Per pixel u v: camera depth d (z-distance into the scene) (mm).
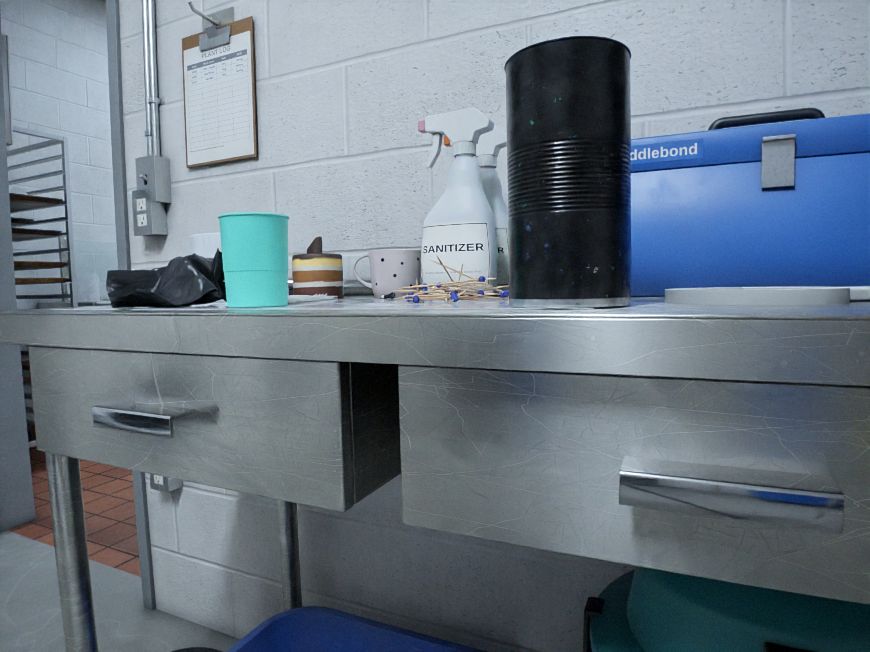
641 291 655
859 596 336
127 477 2645
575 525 411
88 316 598
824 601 470
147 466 617
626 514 394
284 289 593
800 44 795
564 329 376
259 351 494
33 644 1373
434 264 788
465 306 479
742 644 475
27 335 653
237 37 1233
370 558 1203
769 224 592
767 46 813
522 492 427
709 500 339
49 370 686
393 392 590
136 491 1513
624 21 897
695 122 865
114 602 1571
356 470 525
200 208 1337
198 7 1292
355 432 522
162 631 1435
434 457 458
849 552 336
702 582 523
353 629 1044
